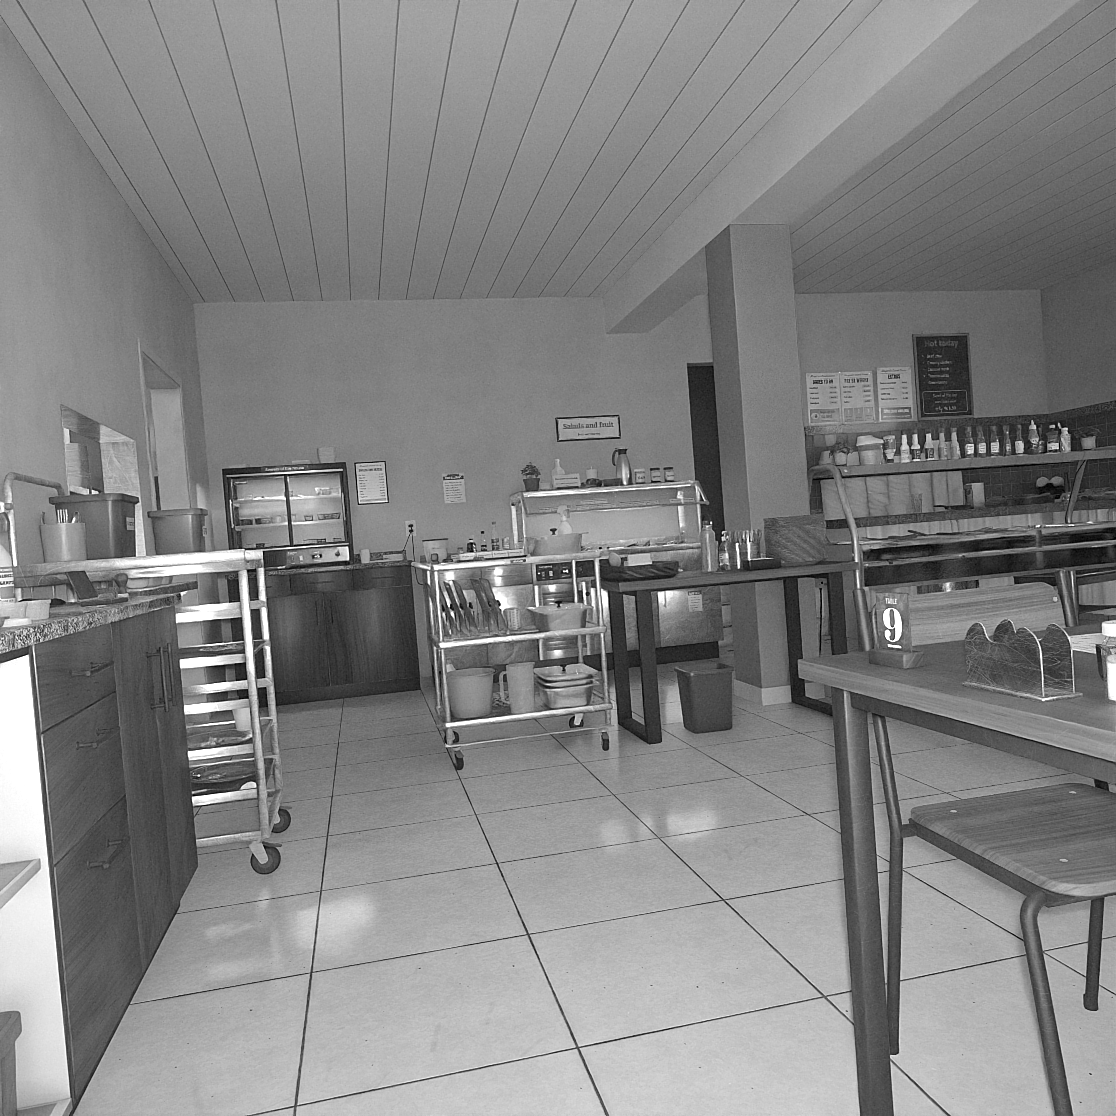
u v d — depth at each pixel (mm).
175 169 4213
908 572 4522
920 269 6969
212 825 3345
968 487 7365
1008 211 5744
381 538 6692
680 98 3898
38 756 1453
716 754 3817
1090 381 7494
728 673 4223
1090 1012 1695
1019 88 4049
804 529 4285
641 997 1875
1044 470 7972
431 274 6137
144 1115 1601
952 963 1917
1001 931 2043
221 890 2673
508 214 5123
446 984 1995
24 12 2960
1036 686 1013
